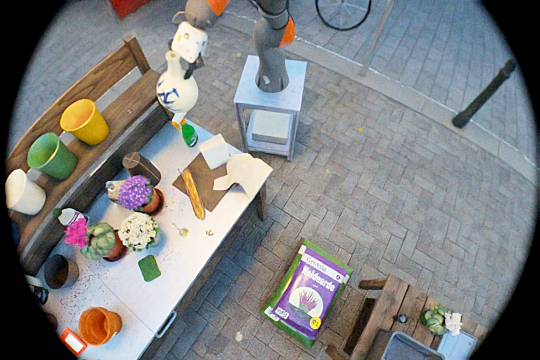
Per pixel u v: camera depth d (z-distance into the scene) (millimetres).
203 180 1122
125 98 909
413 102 2487
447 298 1643
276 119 2047
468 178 2091
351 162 2154
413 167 2137
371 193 2024
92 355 782
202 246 993
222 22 3084
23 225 673
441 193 2025
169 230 1020
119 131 839
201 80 2591
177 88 795
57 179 751
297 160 2158
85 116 805
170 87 788
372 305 1498
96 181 1039
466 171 2129
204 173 1138
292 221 1912
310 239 1853
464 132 2328
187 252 981
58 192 730
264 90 1569
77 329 823
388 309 1179
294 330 1390
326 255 1600
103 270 937
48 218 1884
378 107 2443
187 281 931
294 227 1891
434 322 1022
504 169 2139
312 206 1968
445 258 1777
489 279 1685
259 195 1359
